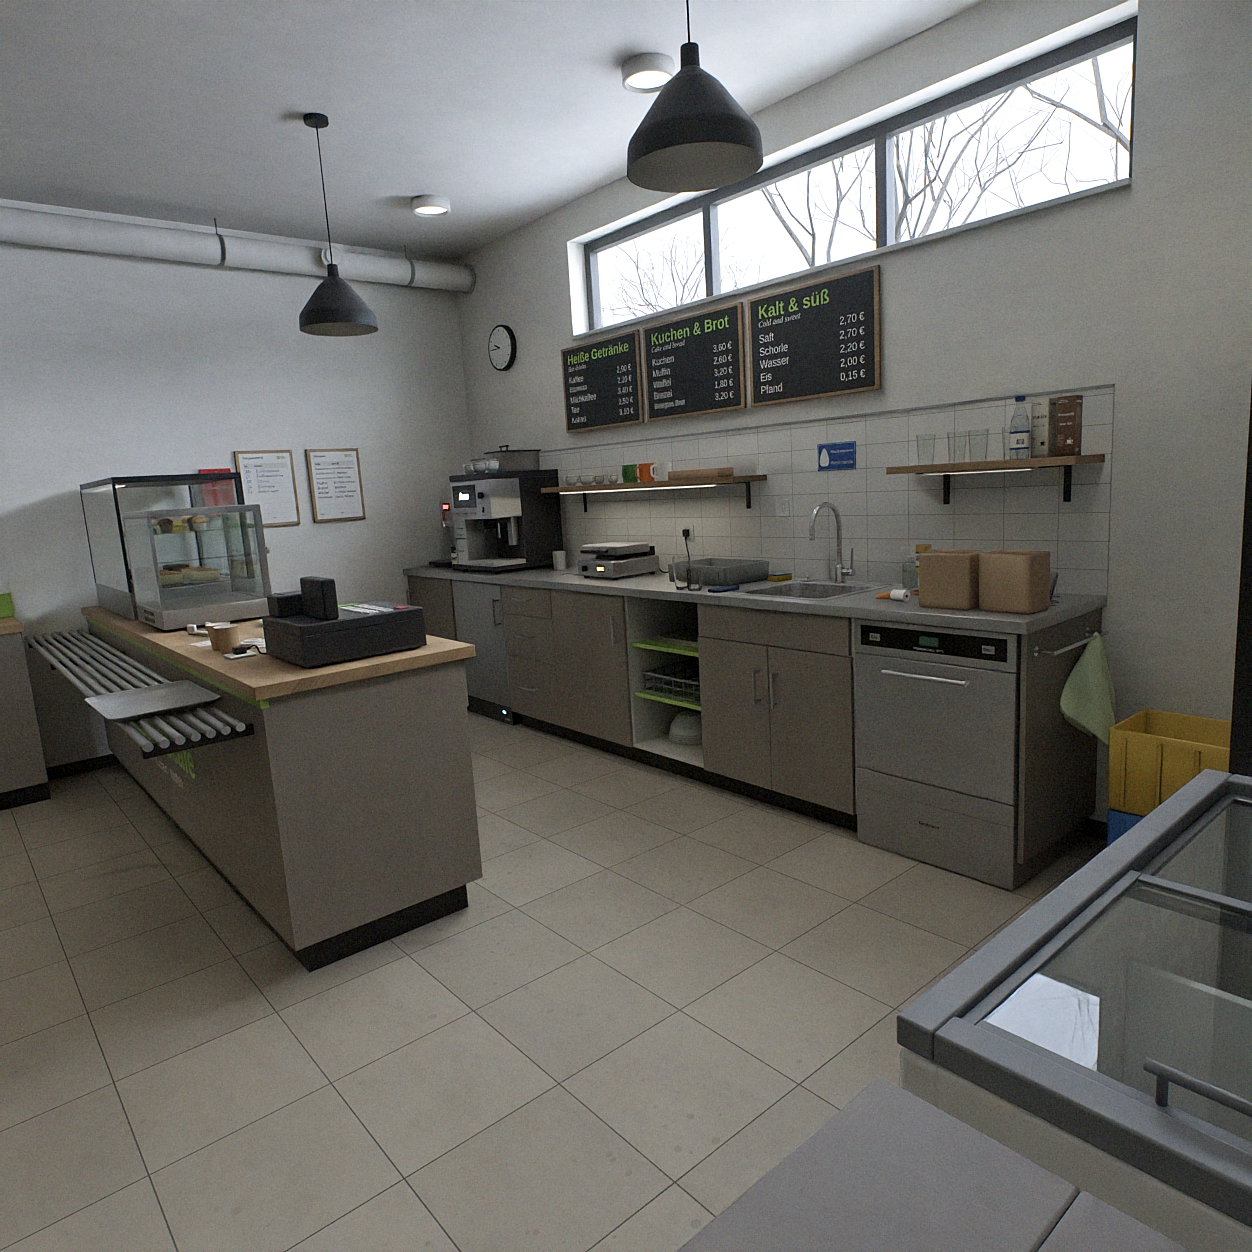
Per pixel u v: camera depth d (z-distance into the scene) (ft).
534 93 11.400
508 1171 5.807
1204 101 8.385
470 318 19.102
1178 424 8.973
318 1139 6.205
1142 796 8.688
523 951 8.553
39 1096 6.851
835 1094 6.334
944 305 10.711
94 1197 5.804
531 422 17.921
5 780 13.521
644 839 11.045
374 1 9.058
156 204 14.659
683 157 7.121
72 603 15.091
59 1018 7.900
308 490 17.602
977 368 10.514
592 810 12.135
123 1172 6.008
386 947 8.790
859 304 11.507
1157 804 8.570
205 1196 5.754
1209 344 8.659
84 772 15.413
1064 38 9.438
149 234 14.661
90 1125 6.490
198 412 16.135
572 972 8.131
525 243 17.129
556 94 11.469
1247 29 8.051
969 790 9.317
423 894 9.048
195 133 11.978
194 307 15.935
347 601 18.349
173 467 15.942
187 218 15.462
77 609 15.147
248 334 16.587
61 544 14.908
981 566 9.199
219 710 8.363
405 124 12.107
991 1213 1.516
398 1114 6.406
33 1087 6.964
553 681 15.255
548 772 13.865
